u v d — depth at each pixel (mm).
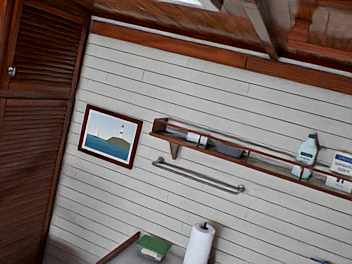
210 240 1749
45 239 2361
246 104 1859
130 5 1654
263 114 1833
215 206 1952
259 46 1792
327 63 1706
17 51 1691
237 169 1897
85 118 2187
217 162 1933
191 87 1958
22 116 1843
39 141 2019
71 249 2308
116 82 2118
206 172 1958
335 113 1715
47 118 2014
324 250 1771
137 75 2067
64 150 2278
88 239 2257
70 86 2123
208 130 1939
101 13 2114
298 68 1737
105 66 2137
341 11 904
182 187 2013
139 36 2020
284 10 1089
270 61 1781
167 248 1943
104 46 2132
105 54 2131
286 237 1831
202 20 1551
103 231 2214
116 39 2099
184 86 1971
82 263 2285
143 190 2100
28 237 2157
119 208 2168
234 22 1428
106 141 2155
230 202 1922
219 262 1965
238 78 1865
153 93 2039
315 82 1714
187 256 1778
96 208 2222
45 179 2165
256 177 1865
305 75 1728
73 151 2255
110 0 1666
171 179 2042
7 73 1662
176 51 1949
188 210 2009
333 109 1717
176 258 2010
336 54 1101
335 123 1718
